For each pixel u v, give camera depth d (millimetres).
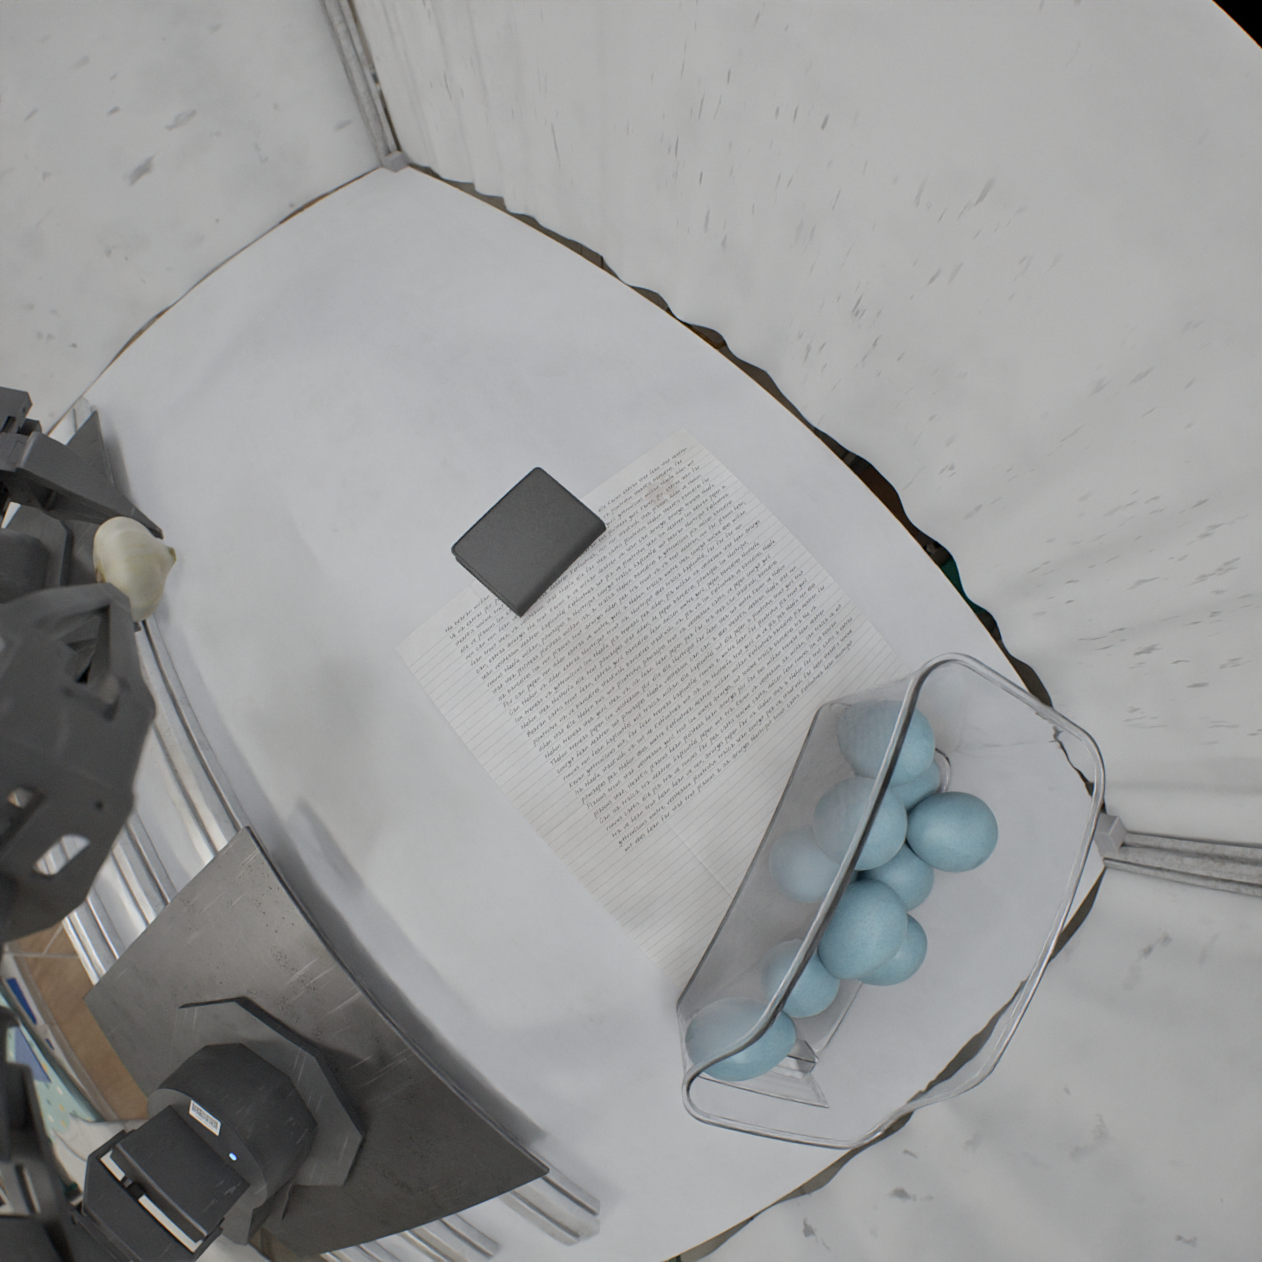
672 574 373
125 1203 98
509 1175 251
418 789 349
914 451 337
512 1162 254
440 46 270
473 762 352
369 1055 270
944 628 364
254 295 454
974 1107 247
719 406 401
